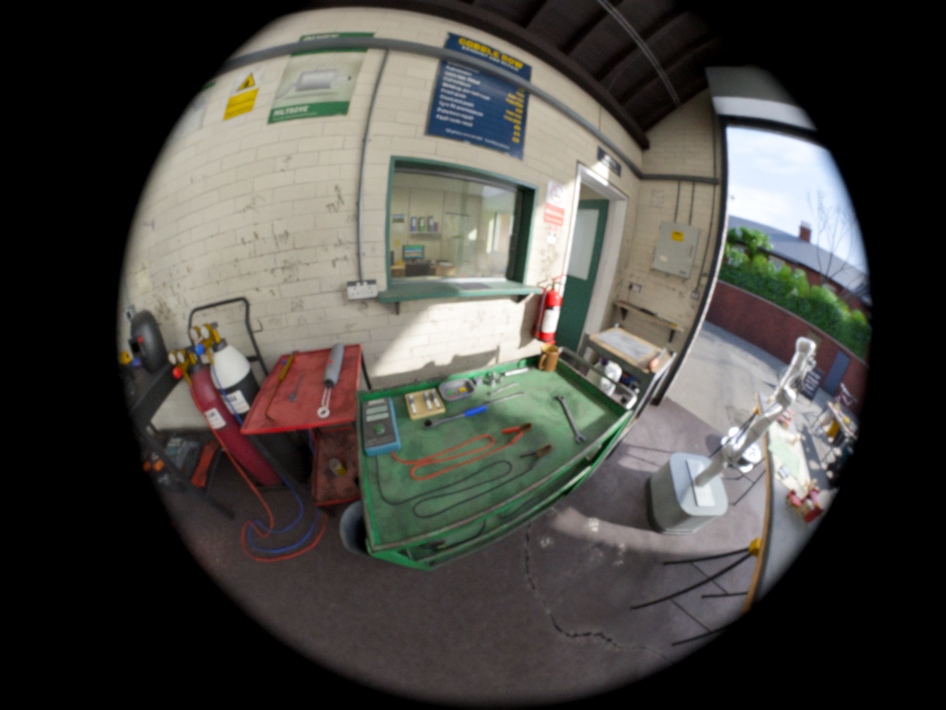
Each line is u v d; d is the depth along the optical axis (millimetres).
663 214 1483
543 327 1434
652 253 1704
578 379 761
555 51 545
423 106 598
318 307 773
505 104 746
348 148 548
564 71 692
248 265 491
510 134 855
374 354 1026
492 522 515
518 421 572
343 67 290
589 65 680
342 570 382
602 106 972
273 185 429
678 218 1357
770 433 384
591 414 608
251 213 414
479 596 435
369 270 850
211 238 306
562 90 806
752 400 1567
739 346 3959
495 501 346
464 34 396
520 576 537
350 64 297
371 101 474
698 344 3560
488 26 364
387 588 385
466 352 1351
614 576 461
